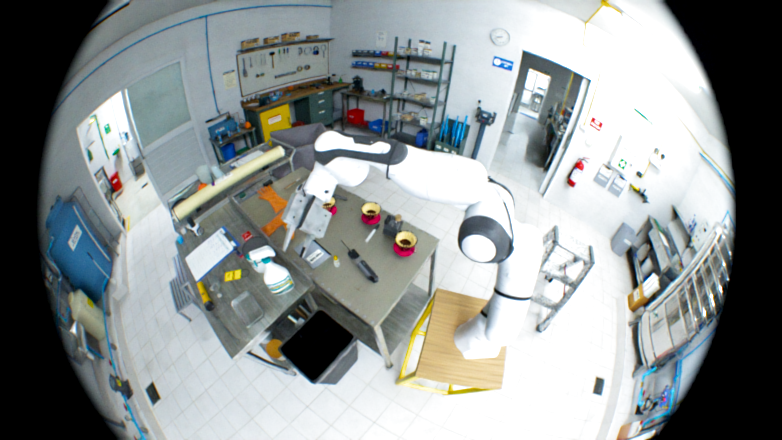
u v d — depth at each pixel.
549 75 5.651
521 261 0.399
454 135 3.329
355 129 4.211
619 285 1.692
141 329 0.959
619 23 0.547
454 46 2.449
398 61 3.116
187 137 2.245
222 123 2.665
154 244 1.733
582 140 2.083
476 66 2.493
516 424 0.878
